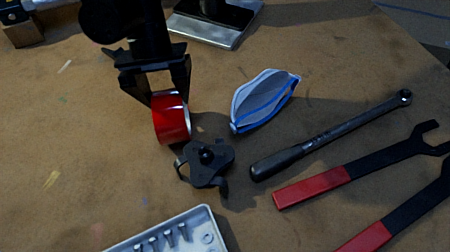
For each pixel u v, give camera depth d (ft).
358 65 2.693
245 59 2.712
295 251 1.824
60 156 2.150
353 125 2.259
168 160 2.146
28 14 2.671
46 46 2.764
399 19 5.919
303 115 2.382
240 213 1.946
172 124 2.010
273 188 2.043
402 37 2.910
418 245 1.855
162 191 2.019
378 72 2.650
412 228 1.911
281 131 2.296
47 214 1.923
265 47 2.802
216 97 2.467
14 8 2.558
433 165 2.158
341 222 1.924
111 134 2.257
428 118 2.385
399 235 1.886
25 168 2.095
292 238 1.865
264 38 2.870
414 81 2.599
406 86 2.566
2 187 2.017
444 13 6.063
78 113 2.358
